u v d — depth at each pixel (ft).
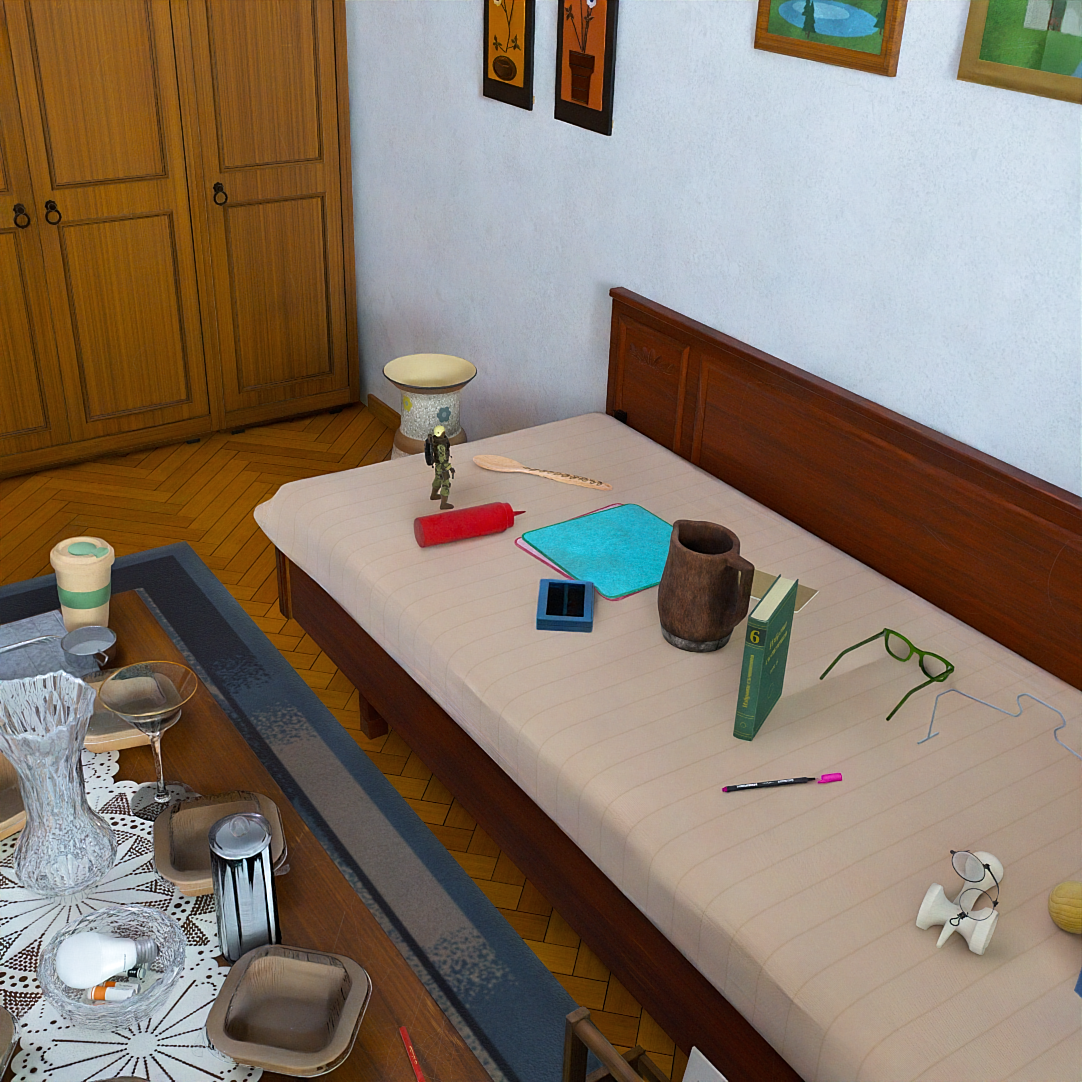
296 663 9.371
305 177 12.029
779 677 6.176
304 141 11.877
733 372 8.246
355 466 12.300
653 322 8.856
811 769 5.819
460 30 10.310
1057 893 4.965
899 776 5.797
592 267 9.580
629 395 9.299
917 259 7.024
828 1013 4.650
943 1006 4.645
